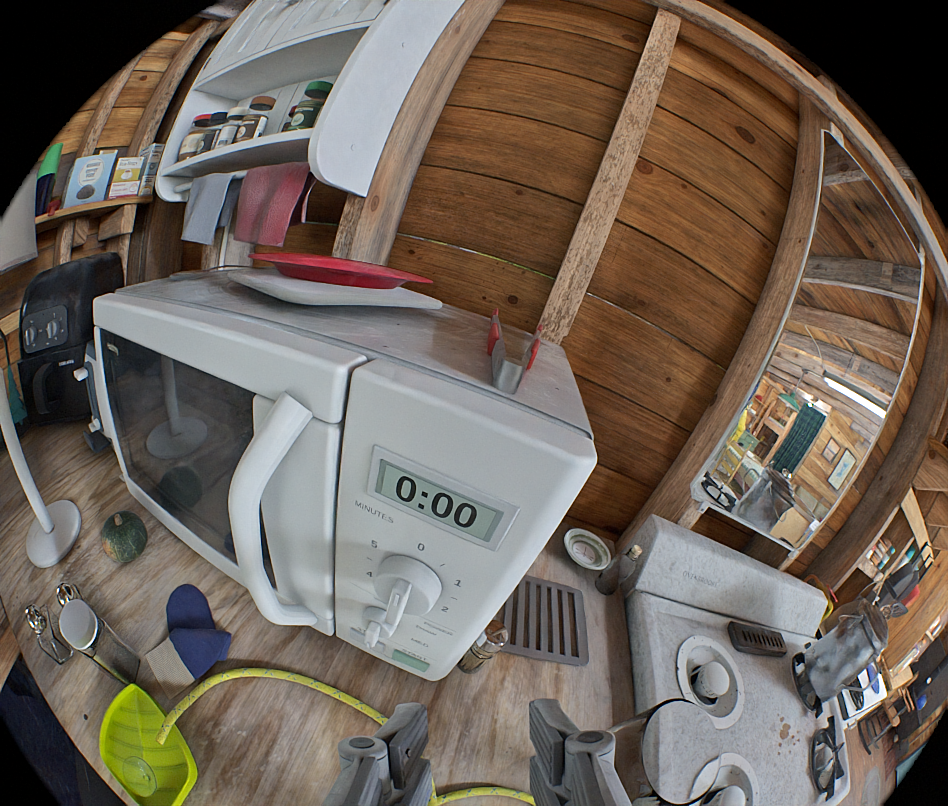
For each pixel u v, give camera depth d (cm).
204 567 30.2
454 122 38.9
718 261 42.4
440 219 51.2
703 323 49.7
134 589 22.7
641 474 69.2
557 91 31.0
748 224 36.0
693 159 32.3
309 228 55.0
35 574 12.2
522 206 47.2
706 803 20.8
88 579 18.9
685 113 25.9
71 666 10.1
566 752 7.1
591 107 31.8
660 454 65.7
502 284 56.0
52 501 20.5
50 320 17.6
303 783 16.9
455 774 22.2
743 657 40.4
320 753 20.1
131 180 23.3
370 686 27.8
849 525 54.7
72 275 18.1
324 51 15.0
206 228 33.2
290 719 21.7
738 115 20.1
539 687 32.9
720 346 50.8
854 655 23.5
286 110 27.8
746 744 24.7
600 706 31.9
